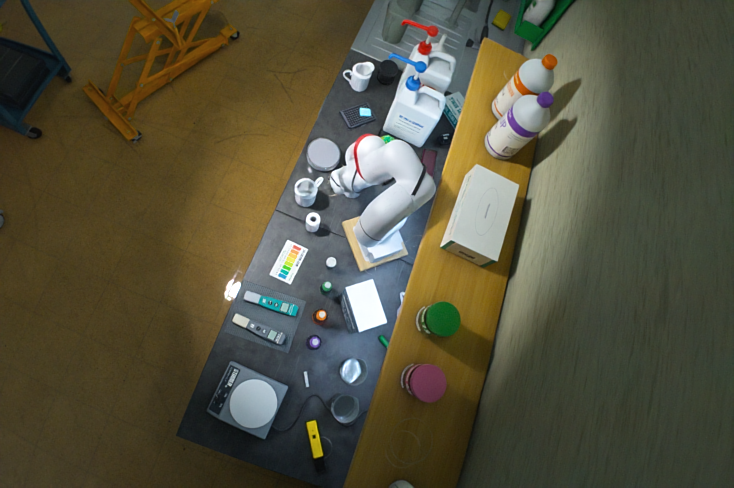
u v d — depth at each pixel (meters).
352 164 1.068
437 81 1.367
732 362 0.354
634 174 0.626
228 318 1.177
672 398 0.410
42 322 1.806
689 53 0.570
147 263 2.002
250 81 2.418
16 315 1.783
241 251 2.123
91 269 1.930
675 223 0.503
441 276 0.896
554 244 0.798
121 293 1.934
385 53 1.582
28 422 1.663
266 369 1.160
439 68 1.350
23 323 1.782
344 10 2.733
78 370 1.789
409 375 0.759
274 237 1.274
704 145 0.491
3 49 1.837
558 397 0.608
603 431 0.490
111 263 1.961
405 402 0.803
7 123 1.810
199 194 2.159
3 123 1.850
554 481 0.536
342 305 1.219
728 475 0.300
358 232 1.005
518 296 0.862
